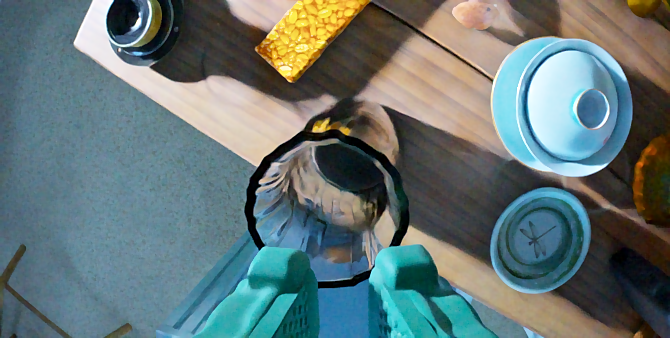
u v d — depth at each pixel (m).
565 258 0.373
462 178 0.382
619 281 0.367
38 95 1.342
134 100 1.310
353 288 1.080
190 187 1.341
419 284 0.119
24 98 1.350
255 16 0.374
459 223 0.389
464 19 0.340
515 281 0.373
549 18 0.350
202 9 0.376
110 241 1.406
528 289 0.370
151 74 0.391
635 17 0.339
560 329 0.398
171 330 0.469
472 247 0.392
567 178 0.373
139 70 0.391
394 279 0.118
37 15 1.291
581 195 0.374
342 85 0.378
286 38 0.360
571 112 0.281
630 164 0.364
